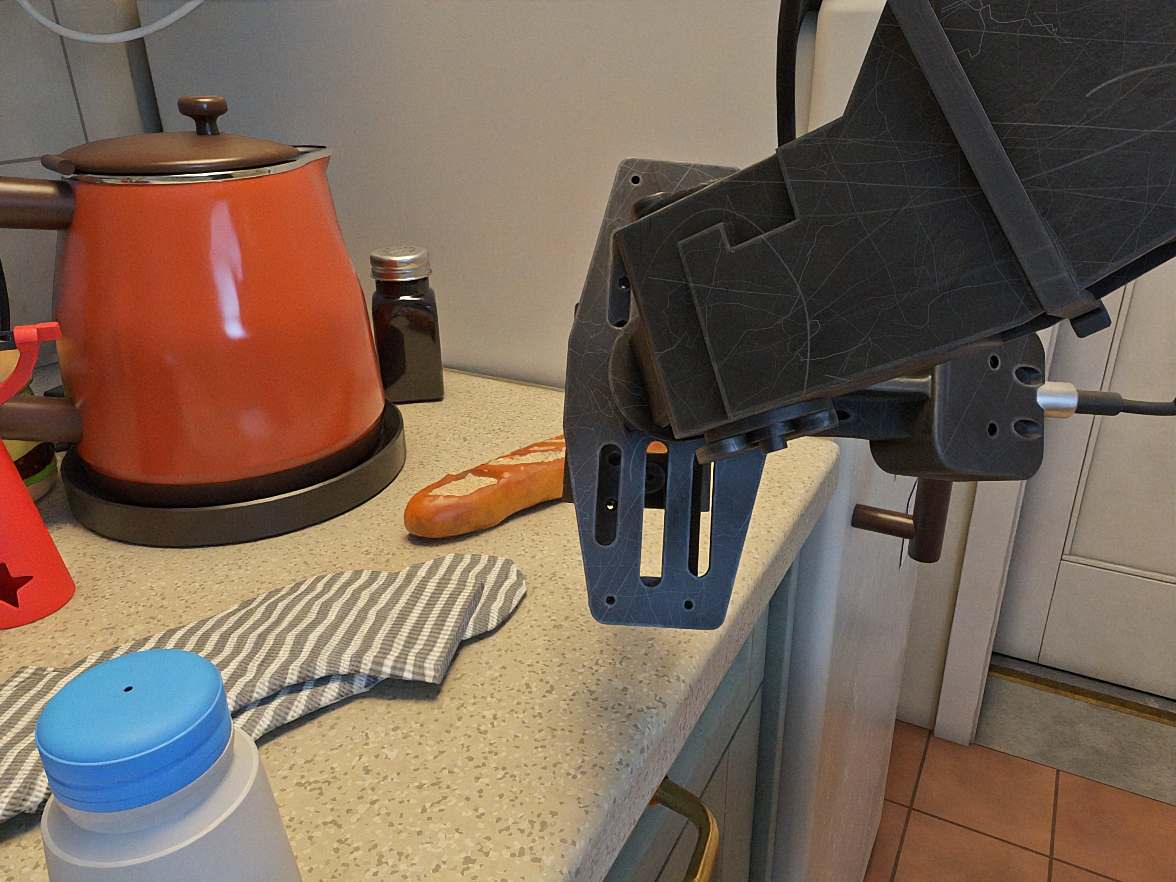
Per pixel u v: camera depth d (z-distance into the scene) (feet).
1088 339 5.082
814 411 0.592
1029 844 4.673
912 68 0.496
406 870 0.978
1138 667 5.638
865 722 3.191
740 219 0.565
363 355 1.723
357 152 2.299
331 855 0.997
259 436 1.569
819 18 1.714
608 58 1.912
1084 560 5.552
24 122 2.304
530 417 2.087
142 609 1.421
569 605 1.411
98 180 1.454
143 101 2.601
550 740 1.148
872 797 3.927
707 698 1.356
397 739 1.154
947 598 5.048
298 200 1.584
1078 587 5.620
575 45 1.934
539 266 2.177
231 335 1.503
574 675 1.260
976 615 4.958
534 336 2.260
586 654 1.302
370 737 1.158
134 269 1.465
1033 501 5.548
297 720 1.189
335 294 1.635
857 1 1.667
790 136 0.719
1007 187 0.470
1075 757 5.227
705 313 0.572
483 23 2.012
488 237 2.213
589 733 1.158
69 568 1.533
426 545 1.580
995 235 0.482
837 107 1.742
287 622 1.279
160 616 1.404
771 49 1.758
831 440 1.975
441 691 1.235
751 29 1.762
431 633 1.268
